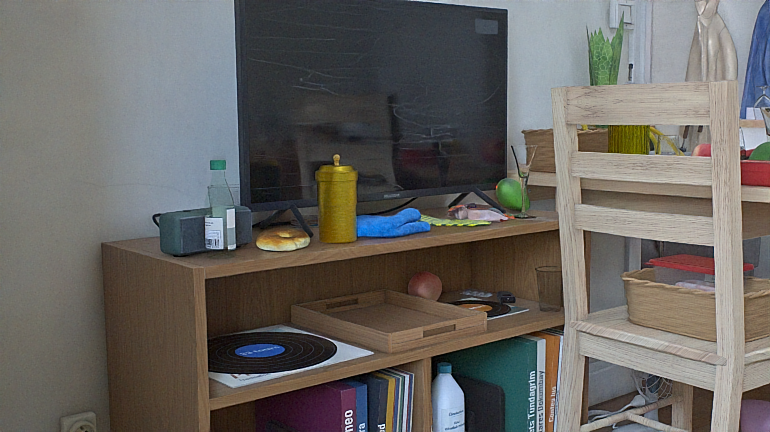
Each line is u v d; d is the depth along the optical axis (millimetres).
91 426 1698
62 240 1675
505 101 2140
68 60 1653
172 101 1791
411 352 1726
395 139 1933
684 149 4947
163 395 1539
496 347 2062
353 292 2089
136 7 1727
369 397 1746
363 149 1880
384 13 1885
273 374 1576
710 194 1878
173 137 1799
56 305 1678
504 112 2140
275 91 1732
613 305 2779
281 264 1515
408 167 1963
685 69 5072
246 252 1563
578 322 1895
